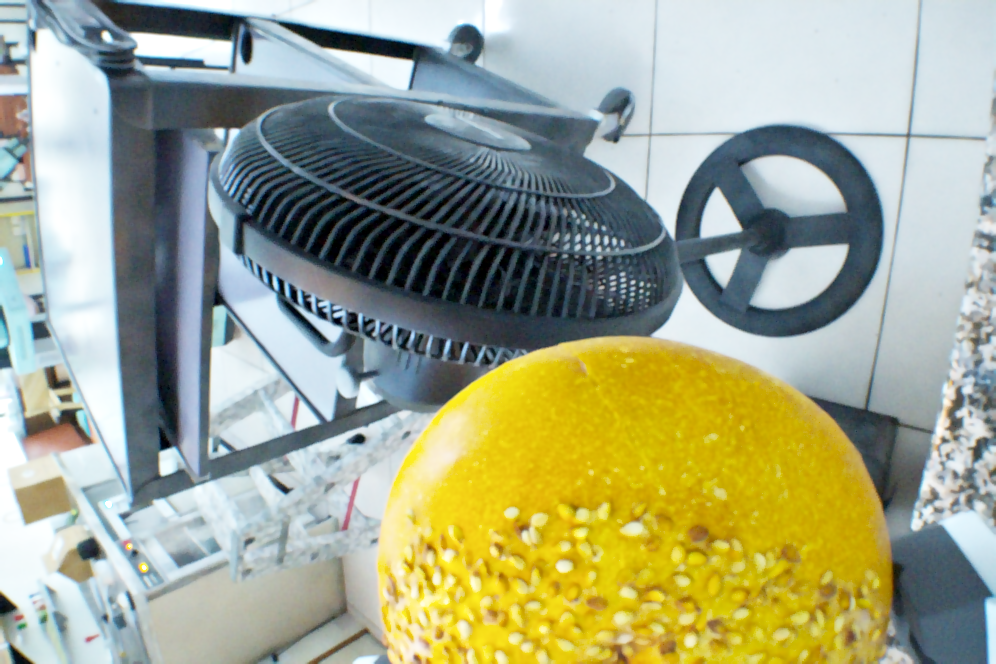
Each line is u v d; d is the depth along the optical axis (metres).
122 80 0.592
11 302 2.167
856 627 0.061
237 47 1.156
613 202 0.432
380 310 0.332
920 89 0.940
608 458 0.063
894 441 1.039
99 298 0.797
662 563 0.059
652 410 0.065
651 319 0.400
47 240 1.030
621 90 1.244
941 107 0.924
